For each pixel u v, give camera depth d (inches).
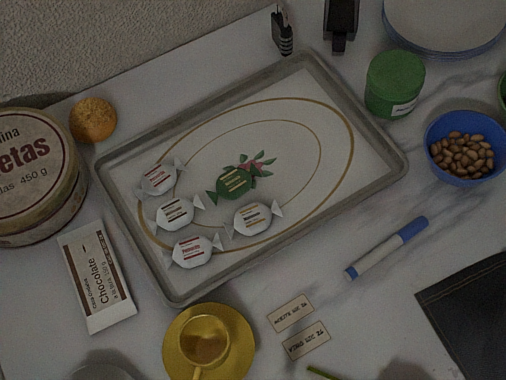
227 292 30.49
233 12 39.49
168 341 28.88
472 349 28.24
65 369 29.15
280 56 37.48
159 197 33.12
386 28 37.03
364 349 28.80
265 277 30.75
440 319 29.13
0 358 29.59
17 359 29.51
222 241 31.68
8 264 31.89
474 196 32.25
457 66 36.34
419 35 36.15
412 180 32.91
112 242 32.15
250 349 28.46
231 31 38.65
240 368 28.20
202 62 37.60
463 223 31.56
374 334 29.10
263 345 29.14
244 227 31.14
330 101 35.51
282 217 32.14
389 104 33.50
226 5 38.65
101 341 29.68
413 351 28.63
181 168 33.35
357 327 29.30
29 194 30.39
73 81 37.12
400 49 33.89
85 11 33.47
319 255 31.16
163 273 31.04
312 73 36.58
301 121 34.97
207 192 32.43
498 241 30.99
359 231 31.66
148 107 36.20
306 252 31.27
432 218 31.79
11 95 35.55
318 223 31.06
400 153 32.75
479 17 36.69
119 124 35.73
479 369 27.58
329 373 28.37
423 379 28.02
